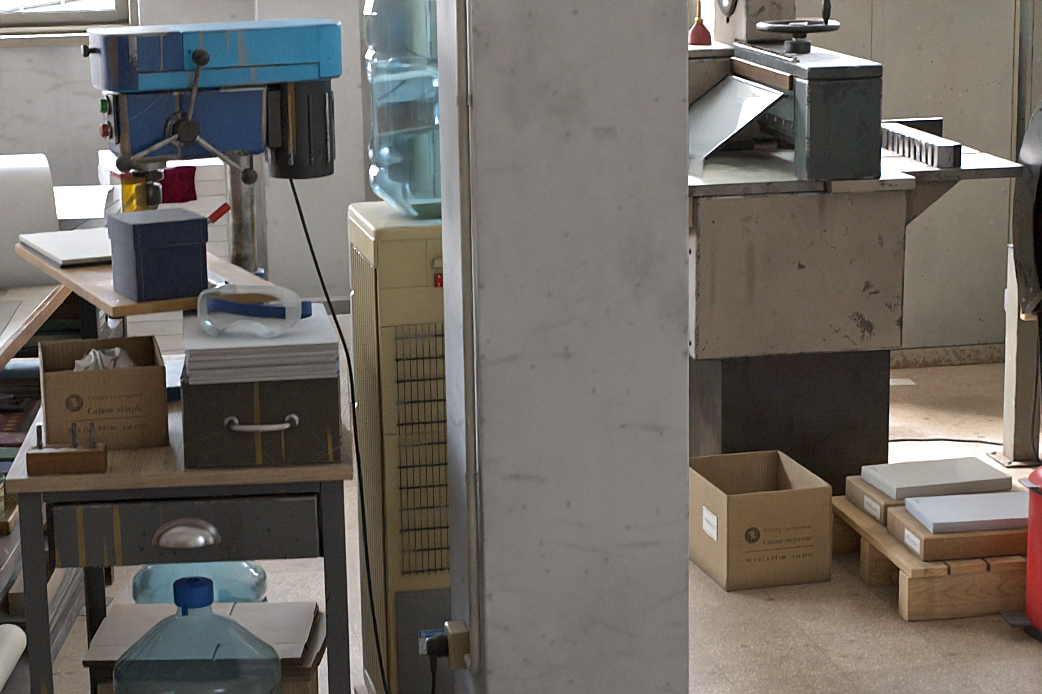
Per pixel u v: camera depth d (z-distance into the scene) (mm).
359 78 7730
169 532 3478
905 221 5937
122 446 3610
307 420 3488
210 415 3474
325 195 7790
